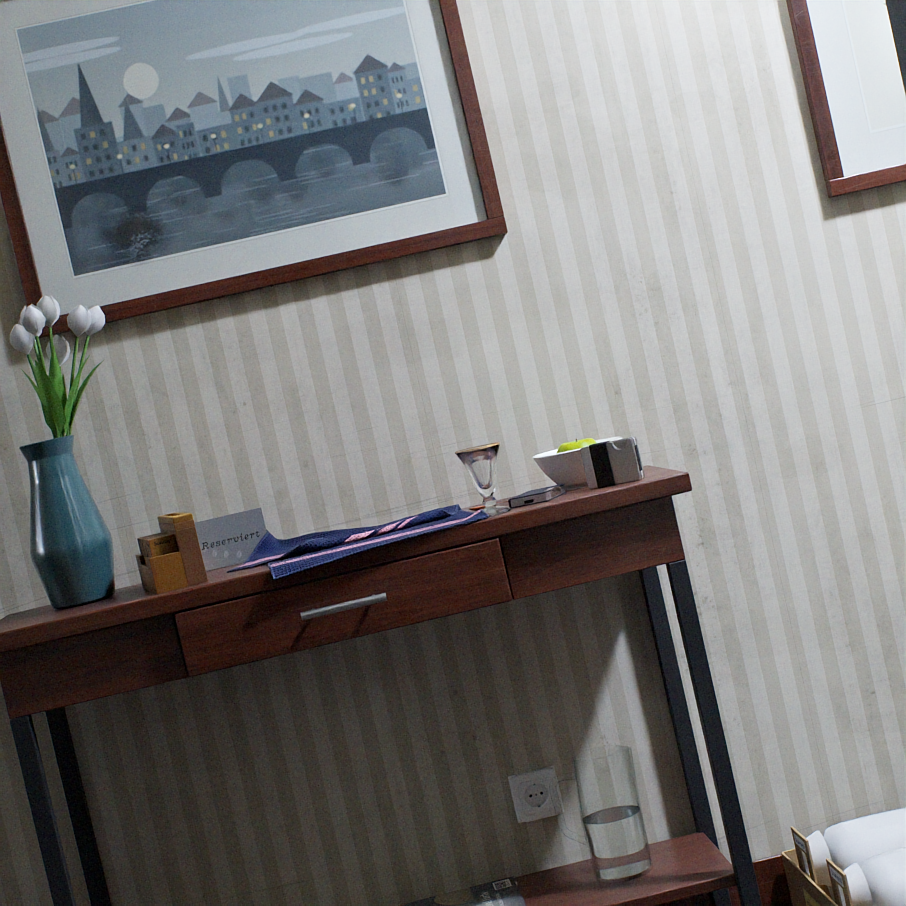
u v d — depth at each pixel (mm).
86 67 3005
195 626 2709
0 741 3038
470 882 3103
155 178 3019
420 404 3073
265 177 3032
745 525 3120
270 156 3031
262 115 3029
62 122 3005
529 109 3073
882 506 3137
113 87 3009
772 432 3119
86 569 2838
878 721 3147
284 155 3033
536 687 3102
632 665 3113
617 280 3092
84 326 2864
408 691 3086
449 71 3049
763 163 3105
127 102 3012
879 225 3123
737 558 3121
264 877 3077
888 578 3142
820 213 3115
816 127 3090
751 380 3114
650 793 3121
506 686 3098
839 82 3099
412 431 3074
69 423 2881
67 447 2864
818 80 3082
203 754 3063
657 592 3072
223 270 3031
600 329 3092
